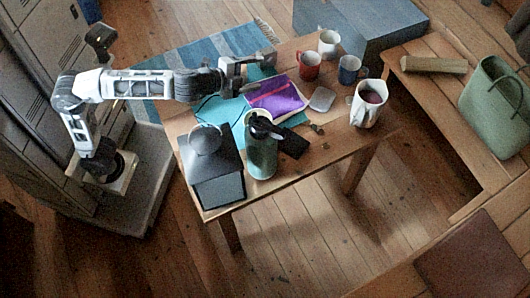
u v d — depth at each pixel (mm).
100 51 1171
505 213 1319
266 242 1731
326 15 1942
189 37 2385
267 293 1612
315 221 1781
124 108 1691
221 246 1720
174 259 1685
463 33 1672
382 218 1786
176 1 2576
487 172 1409
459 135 1497
